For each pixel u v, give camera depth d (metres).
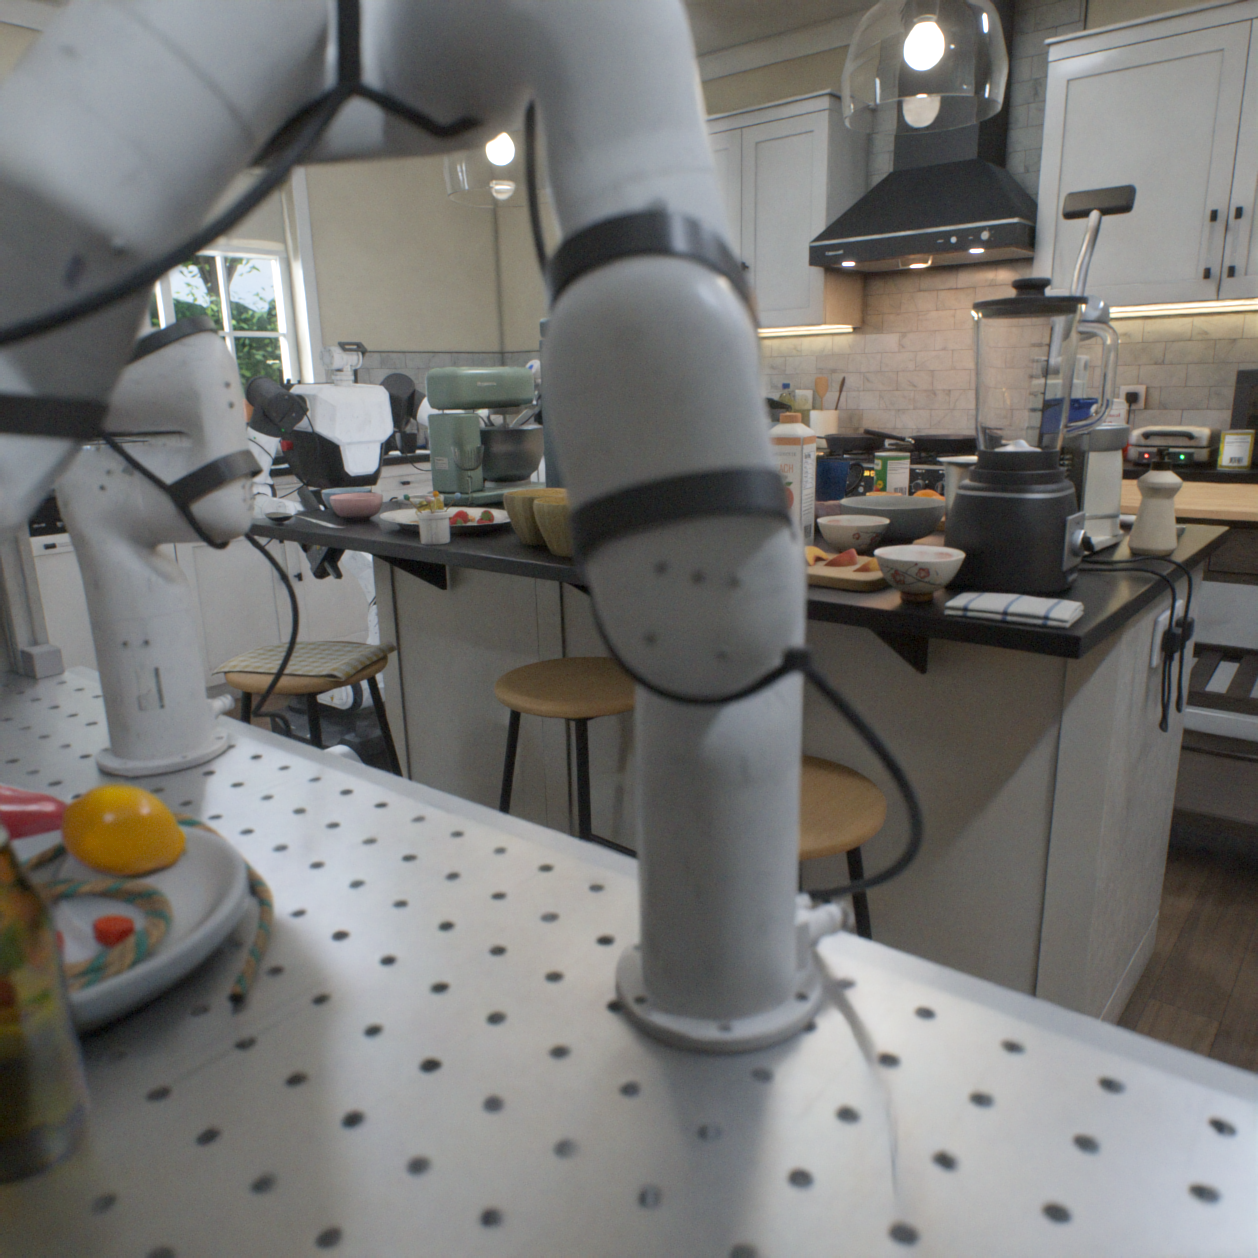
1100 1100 0.501
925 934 1.769
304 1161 0.474
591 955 0.638
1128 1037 0.552
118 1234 0.435
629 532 0.412
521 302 5.341
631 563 0.425
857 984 0.601
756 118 3.866
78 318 0.375
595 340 0.404
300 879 0.746
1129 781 1.632
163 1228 0.438
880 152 3.924
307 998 0.601
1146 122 3.049
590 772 2.242
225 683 3.928
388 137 0.524
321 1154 0.478
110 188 0.383
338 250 4.625
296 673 1.983
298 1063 0.543
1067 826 1.552
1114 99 3.090
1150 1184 0.449
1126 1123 0.485
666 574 0.421
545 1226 0.434
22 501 0.469
